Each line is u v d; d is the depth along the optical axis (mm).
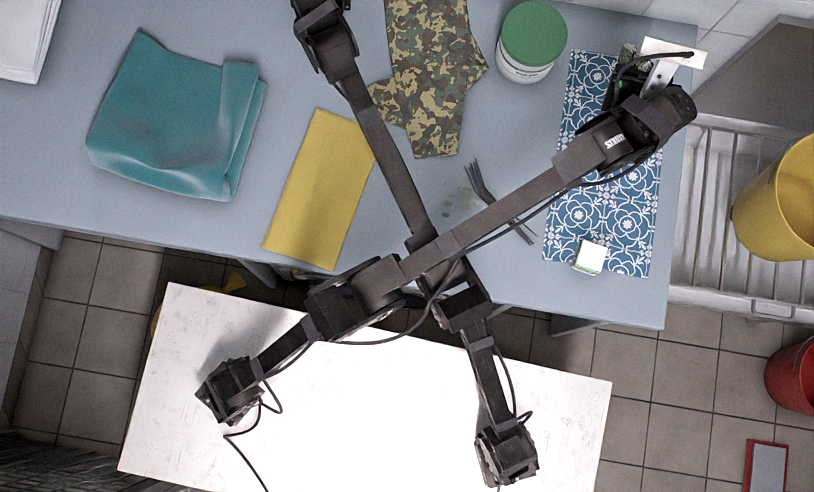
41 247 2221
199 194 1379
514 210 1041
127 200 1413
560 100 1471
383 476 1463
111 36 1462
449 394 1491
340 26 1145
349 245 1413
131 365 2259
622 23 1500
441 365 1500
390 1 1489
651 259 1427
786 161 1729
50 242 2234
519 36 1371
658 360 2311
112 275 2299
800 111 1766
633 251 1427
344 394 1485
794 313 1784
